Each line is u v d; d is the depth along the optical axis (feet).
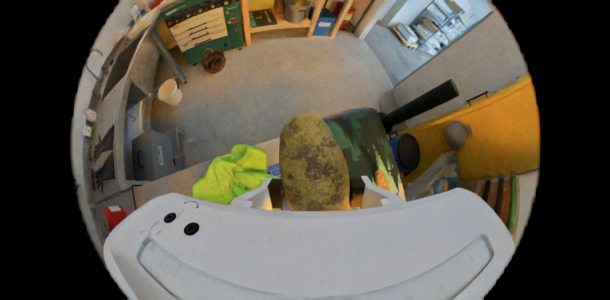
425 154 3.028
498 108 0.813
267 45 4.933
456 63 2.441
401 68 6.637
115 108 0.798
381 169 1.538
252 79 4.515
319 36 5.634
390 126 4.884
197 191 1.029
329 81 5.150
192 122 3.798
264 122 4.334
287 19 4.388
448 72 2.915
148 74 1.712
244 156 1.153
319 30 5.239
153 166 2.015
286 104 4.598
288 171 0.292
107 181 0.582
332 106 4.950
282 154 0.305
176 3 1.328
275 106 4.506
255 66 4.635
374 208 0.182
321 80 5.080
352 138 1.517
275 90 4.613
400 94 5.476
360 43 6.198
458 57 2.250
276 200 0.312
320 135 0.294
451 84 2.099
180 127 3.660
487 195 0.861
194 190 1.015
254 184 1.180
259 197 0.282
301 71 4.979
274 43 5.021
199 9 2.038
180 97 3.696
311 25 4.675
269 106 4.463
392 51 6.860
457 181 2.030
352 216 0.170
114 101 0.792
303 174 0.275
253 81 4.509
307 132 0.289
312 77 5.023
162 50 2.069
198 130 3.810
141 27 0.932
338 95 5.104
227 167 1.059
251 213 0.183
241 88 4.373
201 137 3.800
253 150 1.198
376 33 6.965
